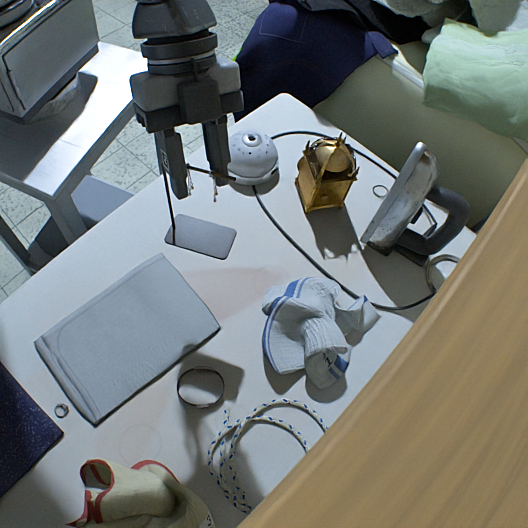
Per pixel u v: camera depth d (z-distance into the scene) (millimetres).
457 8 812
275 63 956
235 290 717
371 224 712
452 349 115
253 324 694
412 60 833
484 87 672
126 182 1778
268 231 773
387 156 1018
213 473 576
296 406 643
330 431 113
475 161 850
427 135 900
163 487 537
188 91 349
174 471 580
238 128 874
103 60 895
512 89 650
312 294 691
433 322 118
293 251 760
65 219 804
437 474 99
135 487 520
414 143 944
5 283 1520
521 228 137
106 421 600
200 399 632
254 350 675
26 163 751
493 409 108
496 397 110
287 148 863
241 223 774
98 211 1339
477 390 110
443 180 953
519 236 136
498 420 107
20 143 771
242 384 650
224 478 577
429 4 786
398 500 95
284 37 899
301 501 94
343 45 866
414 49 863
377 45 824
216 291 712
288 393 651
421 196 638
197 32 342
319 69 964
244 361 666
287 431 624
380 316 723
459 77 689
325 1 776
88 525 487
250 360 668
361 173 856
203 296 706
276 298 652
